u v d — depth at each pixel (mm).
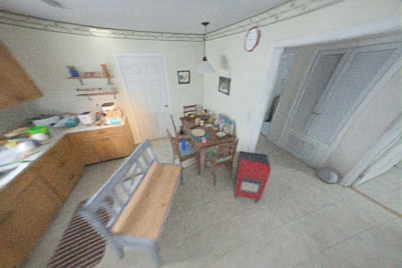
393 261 1650
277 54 1508
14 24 2113
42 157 1875
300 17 1222
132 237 1329
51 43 2267
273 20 1439
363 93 1988
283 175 2558
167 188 1786
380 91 1873
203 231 1766
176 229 1791
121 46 2530
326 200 2154
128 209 1559
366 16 929
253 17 1662
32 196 1686
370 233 1834
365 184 2434
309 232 1785
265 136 3764
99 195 1245
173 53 2865
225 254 1578
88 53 2435
